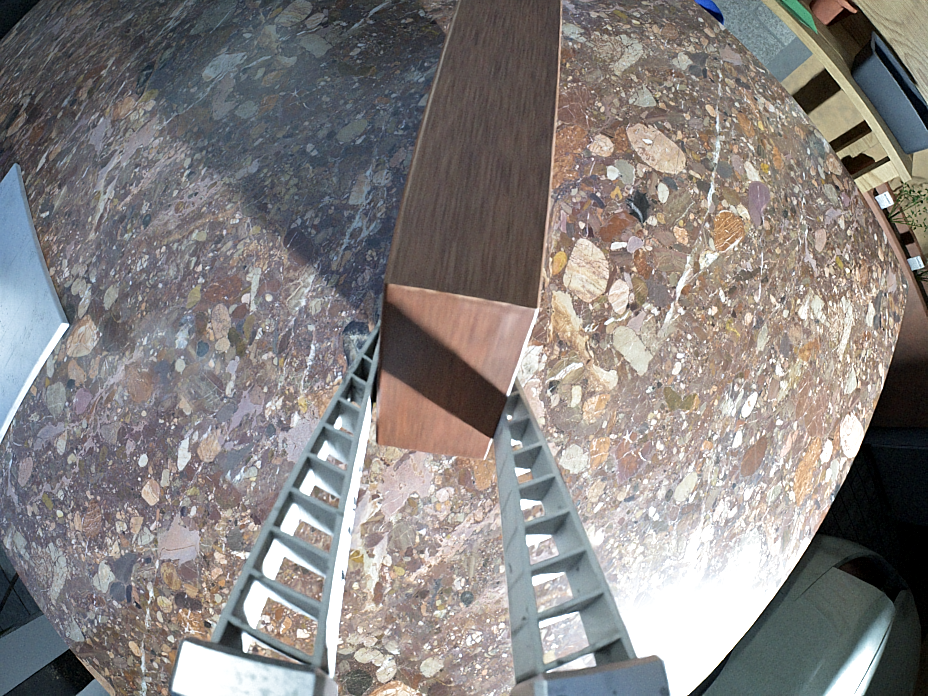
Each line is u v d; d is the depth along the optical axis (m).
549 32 0.093
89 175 0.280
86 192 0.278
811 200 0.385
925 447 0.975
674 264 0.339
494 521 0.294
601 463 0.309
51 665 0.254
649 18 0.389
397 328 0.086
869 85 0.514
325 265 0.301
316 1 0.334
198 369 0.279
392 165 0.318
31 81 0.274
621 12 0.383
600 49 0.366
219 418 0.277
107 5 0.303
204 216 0.293
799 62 0.861
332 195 0.309
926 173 0.676
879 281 0.394
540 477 0.087
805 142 0.402
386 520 0.284
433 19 0.345
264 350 0.288
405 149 0.321
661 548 0.306
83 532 0.241
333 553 0.064
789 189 0.380
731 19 0.945
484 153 0.085
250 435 0.279
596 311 0.323
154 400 0.270
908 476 1.116
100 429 0.258
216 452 0.273
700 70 0.386
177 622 0.245
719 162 0.365
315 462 0.081
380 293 0.304
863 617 0.429
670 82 0.373
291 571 0.269
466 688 0.271
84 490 0.247
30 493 0.233
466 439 0.108
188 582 0.254
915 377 0.948
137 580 0.245
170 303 0.281
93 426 0.257
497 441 0.103
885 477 1.277
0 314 0.237
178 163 0.295
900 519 1.251
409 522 0.286
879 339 0.380
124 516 0.252
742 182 0.367
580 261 0.327
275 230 0.300
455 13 0.090
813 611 0.528
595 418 0.313
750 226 0.360
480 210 0.083
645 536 0.306
